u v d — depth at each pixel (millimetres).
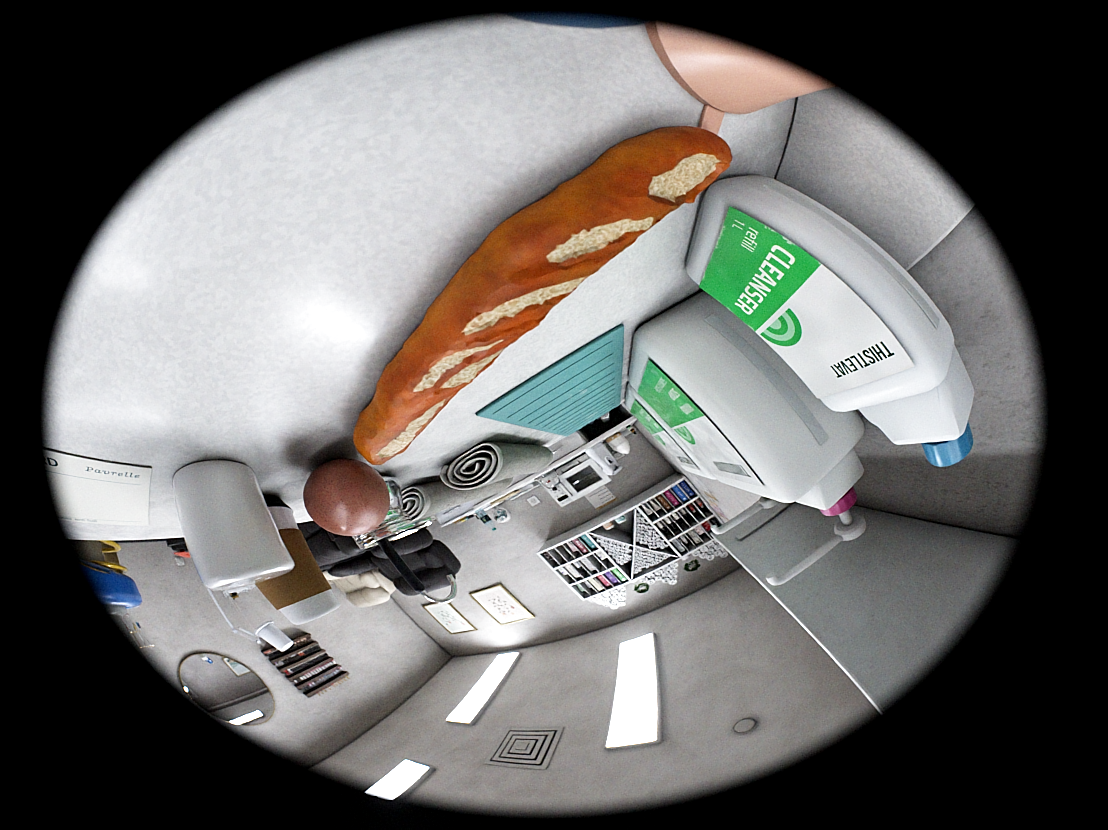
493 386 192
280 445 105
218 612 591
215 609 589
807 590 170
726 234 94
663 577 1602
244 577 52
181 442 52
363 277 65
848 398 99
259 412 79
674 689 686
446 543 2318
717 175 54
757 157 57
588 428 2188
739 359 189
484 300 77
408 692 1174
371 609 1999
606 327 196
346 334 81
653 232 108
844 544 188
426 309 94
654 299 189
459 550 2278
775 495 177
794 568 168
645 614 1771
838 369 94
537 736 496
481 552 2228
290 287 51
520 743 425
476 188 53
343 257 54
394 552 195
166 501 54
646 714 521
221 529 57
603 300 156
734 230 87
